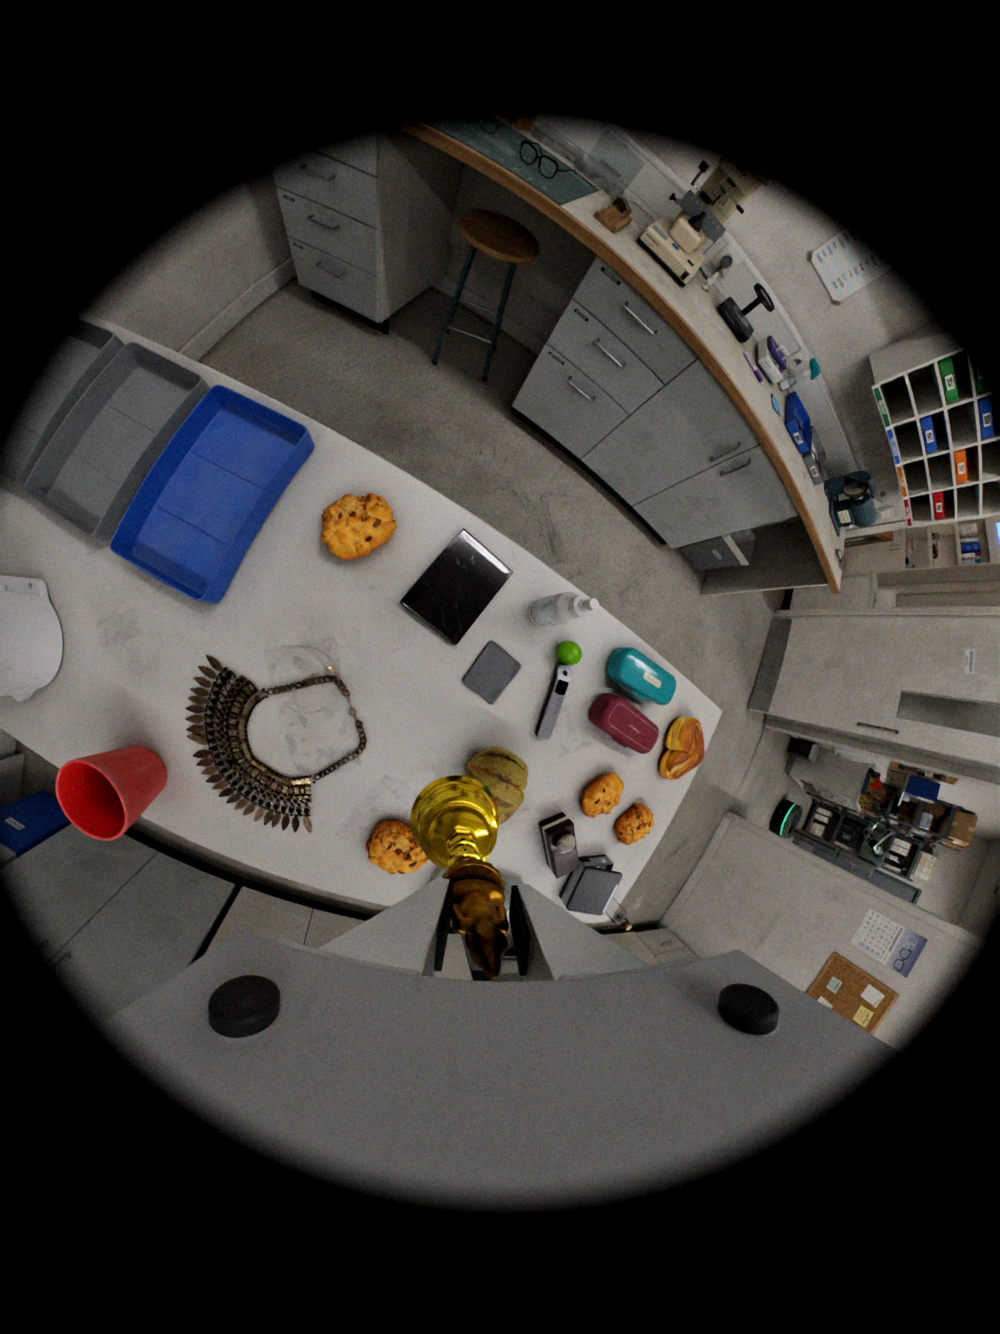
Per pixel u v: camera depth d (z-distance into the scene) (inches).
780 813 113.50
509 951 63.74
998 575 55.90
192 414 8.23
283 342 32.47
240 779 12.00
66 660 7.90
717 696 80.70
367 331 37.38
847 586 72.14
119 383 6.71
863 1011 28.37
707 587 71.80
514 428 50.17
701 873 87.87
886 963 31.02
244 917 31.62
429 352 42.17
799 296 18.92
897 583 104.16
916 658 45.33
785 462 28.94
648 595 65.75
